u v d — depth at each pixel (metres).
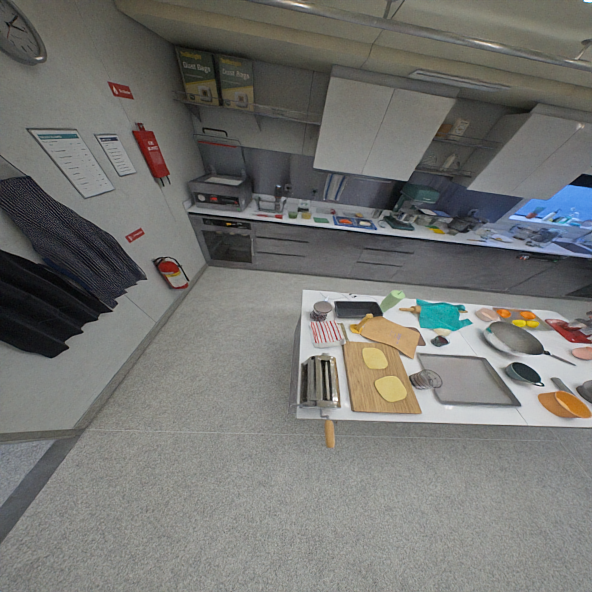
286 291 2.285
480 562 0.929
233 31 0.993
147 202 1.331
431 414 0.725
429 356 0.922
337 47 1.026
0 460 0.995
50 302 0.841
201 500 0.973
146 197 1.316
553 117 1.398
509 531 1.019
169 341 1.616
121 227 1.162
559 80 1.091
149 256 1.429
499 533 1.009
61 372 0.955
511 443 1.338
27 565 0.786
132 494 0.961
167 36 1.204
